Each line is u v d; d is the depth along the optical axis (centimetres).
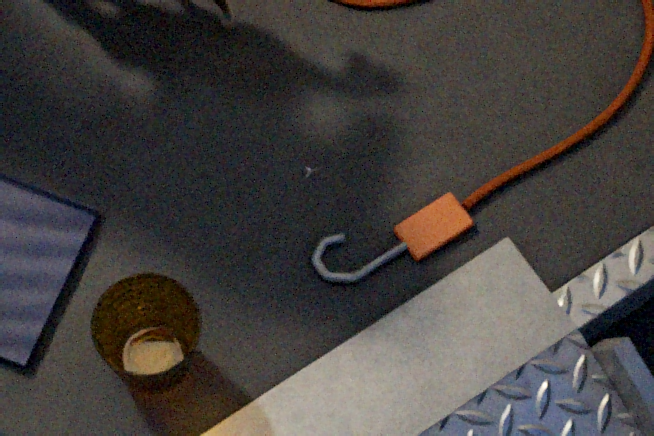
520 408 123.5
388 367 123.3
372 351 123.7
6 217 125.9
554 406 124.0
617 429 124.9
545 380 124.1
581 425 124.3
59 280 124.3
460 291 125.6
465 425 122.5
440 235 126.8
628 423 125.1
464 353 123.9
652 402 121.4
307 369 123.0
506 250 126.9
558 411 124.0
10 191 126.6
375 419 121.9
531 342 124.4
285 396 122.3
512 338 124.5
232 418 121.5
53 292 123.9
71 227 125.8
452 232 126.9
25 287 124.0
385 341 124.0
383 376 123.1
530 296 125.7
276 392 122.3
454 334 124.4
